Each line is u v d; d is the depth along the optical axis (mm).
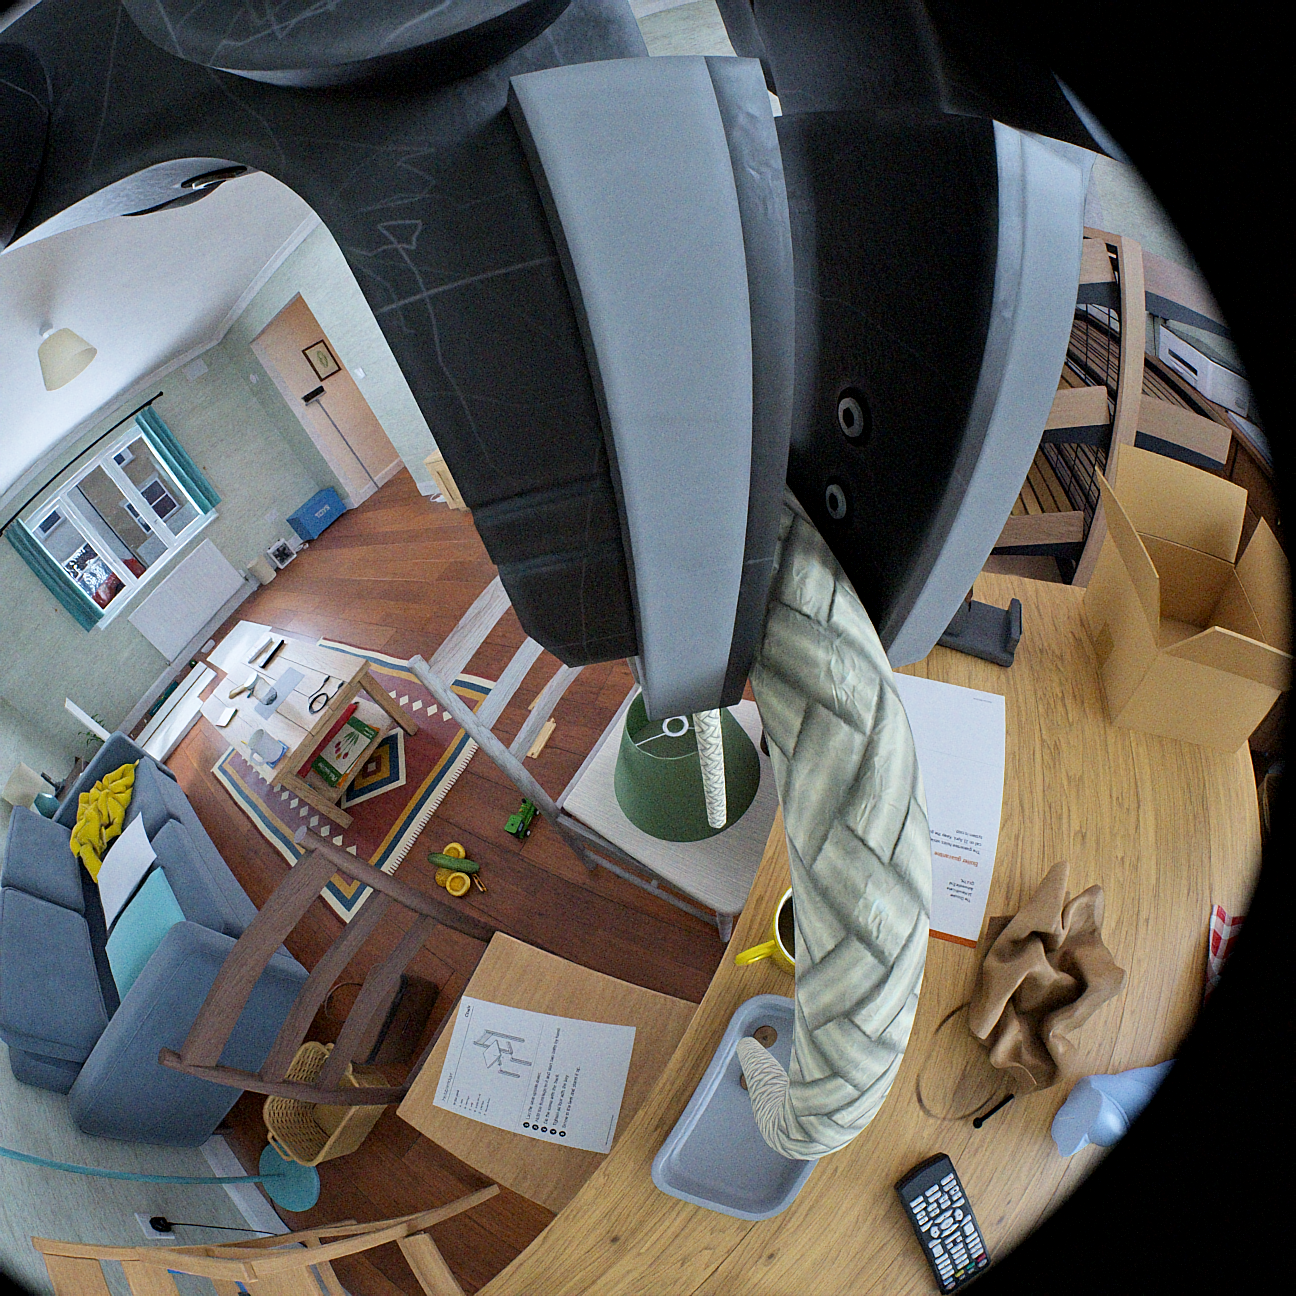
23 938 773
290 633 3114
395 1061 878
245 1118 847
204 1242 308
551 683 835
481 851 1340
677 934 931
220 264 1952
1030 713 288
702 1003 311
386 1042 856
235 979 416
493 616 734
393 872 1406
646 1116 251
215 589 3972
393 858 1439
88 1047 622
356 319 2683
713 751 152
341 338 2886
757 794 691
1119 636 198
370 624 2652
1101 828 161
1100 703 222
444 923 628
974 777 299
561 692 848
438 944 1165
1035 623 334
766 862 376
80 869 1551
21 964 677
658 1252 135
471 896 1242
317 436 4126
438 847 1413
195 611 3844
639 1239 153
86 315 1335
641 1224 166
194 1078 709
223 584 4029
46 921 934
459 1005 628
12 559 2487
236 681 1999
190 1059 333
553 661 1789
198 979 763
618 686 1564
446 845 1407
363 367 3034
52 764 2529
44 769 2336
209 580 3913
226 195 1221
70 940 957
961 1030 160
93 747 3207
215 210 1294
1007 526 695
